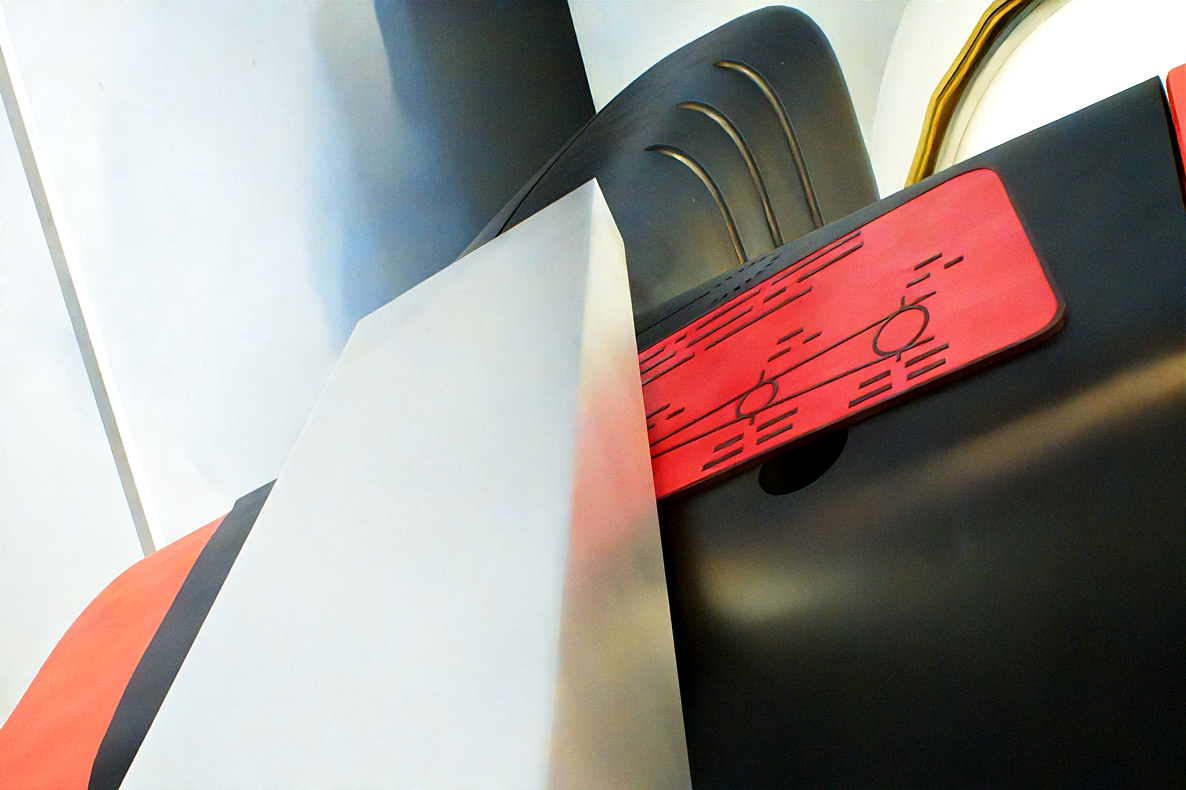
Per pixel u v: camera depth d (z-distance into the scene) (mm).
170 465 402
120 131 403
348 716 64
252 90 448
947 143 289
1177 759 78
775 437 88
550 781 53
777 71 210
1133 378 77
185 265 416
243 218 438
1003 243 91
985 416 80
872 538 81
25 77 379
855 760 82
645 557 78
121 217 399
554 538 66
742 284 109
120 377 392
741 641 83
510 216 188
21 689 354
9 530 357
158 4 421
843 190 217
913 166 290
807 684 82
